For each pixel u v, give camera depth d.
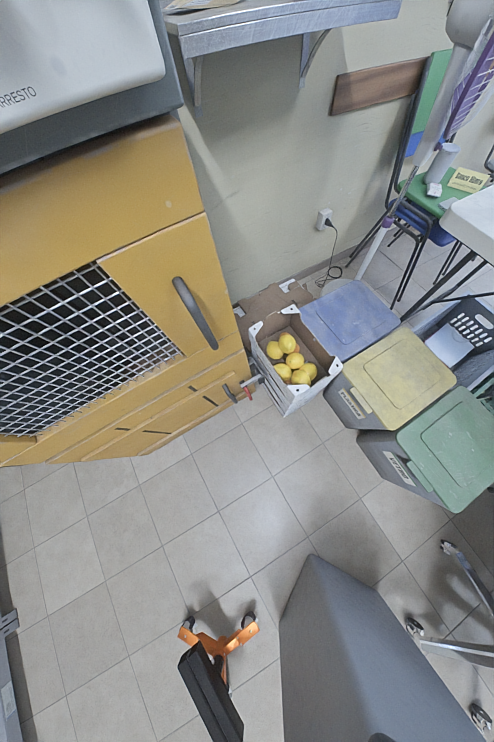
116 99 0.126
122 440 0.606
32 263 0.176
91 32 0.085
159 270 0.253
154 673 0.724
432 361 0.702
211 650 0.682
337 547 0.853
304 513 0.906
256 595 0.805
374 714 0.309
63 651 0.751
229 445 1.022
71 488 0.974
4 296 0.183
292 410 0.942
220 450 1.015
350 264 1.406
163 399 0.557
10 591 0.827
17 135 0.116
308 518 0.898
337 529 0.877
